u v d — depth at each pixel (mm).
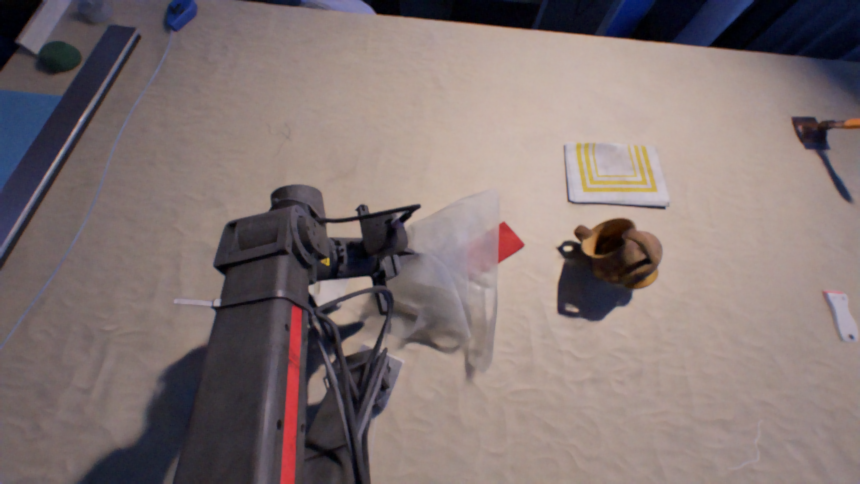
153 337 555
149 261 602
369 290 305
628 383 533
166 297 579
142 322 564
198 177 663
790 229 627
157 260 602
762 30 1529
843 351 551
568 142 682
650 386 531
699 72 764
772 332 561
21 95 730
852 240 620
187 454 145
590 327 563
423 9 1770
